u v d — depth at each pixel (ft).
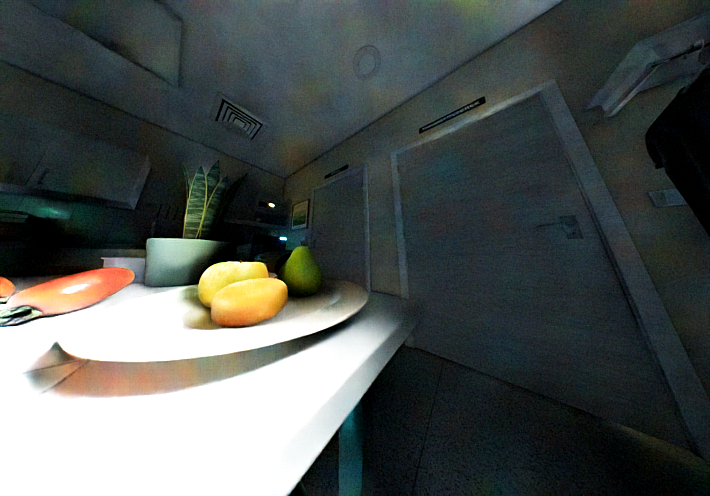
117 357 0.222
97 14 2.945
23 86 3.879
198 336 0.302
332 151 6.726
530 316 2.340
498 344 2.494
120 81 4.176
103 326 0.331
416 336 3.266
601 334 1.949
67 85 4.283
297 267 0.683
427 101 4.198
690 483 1.325
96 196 3.861
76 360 0.288
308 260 0.732
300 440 0.183
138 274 1.062
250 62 3.746
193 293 0.632
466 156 3.328
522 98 2.888
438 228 3.404
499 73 3.231
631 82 1.887
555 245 2.321
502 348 2.458
